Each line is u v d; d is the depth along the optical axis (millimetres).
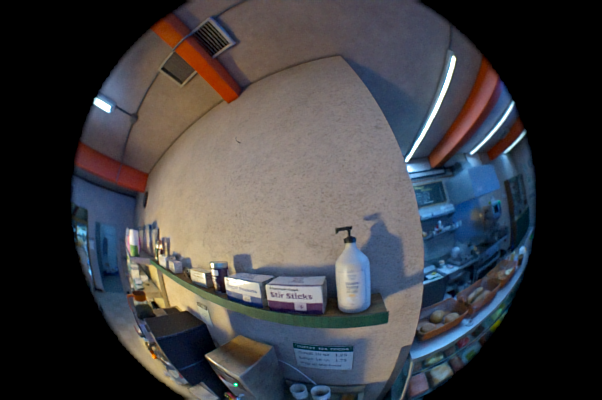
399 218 417
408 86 871
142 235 1209
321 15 338
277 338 441
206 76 608
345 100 578
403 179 435
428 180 2236
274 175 605
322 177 535
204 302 611
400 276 372
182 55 330
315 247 490
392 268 389
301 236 514
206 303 604
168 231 887
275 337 445
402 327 305
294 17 356
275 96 743
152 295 640
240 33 413
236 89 864
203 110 1034
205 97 894
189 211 788
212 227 674
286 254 517
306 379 322
